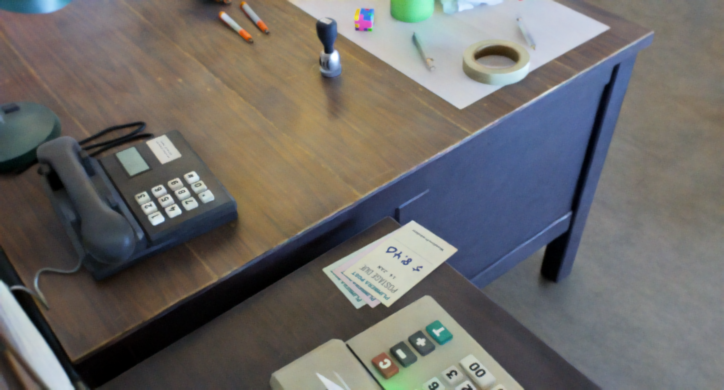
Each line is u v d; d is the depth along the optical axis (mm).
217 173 1052
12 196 1036
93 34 1353
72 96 1209
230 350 874
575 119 1352
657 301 1770
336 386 719
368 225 1112
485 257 1475
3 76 1264
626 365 1644
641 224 1957
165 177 987
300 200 1003
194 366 860
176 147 1033
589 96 1331
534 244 1582
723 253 1870
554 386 820
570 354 1672
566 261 1762
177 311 890
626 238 1923
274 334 888
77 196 882
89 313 876
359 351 810
